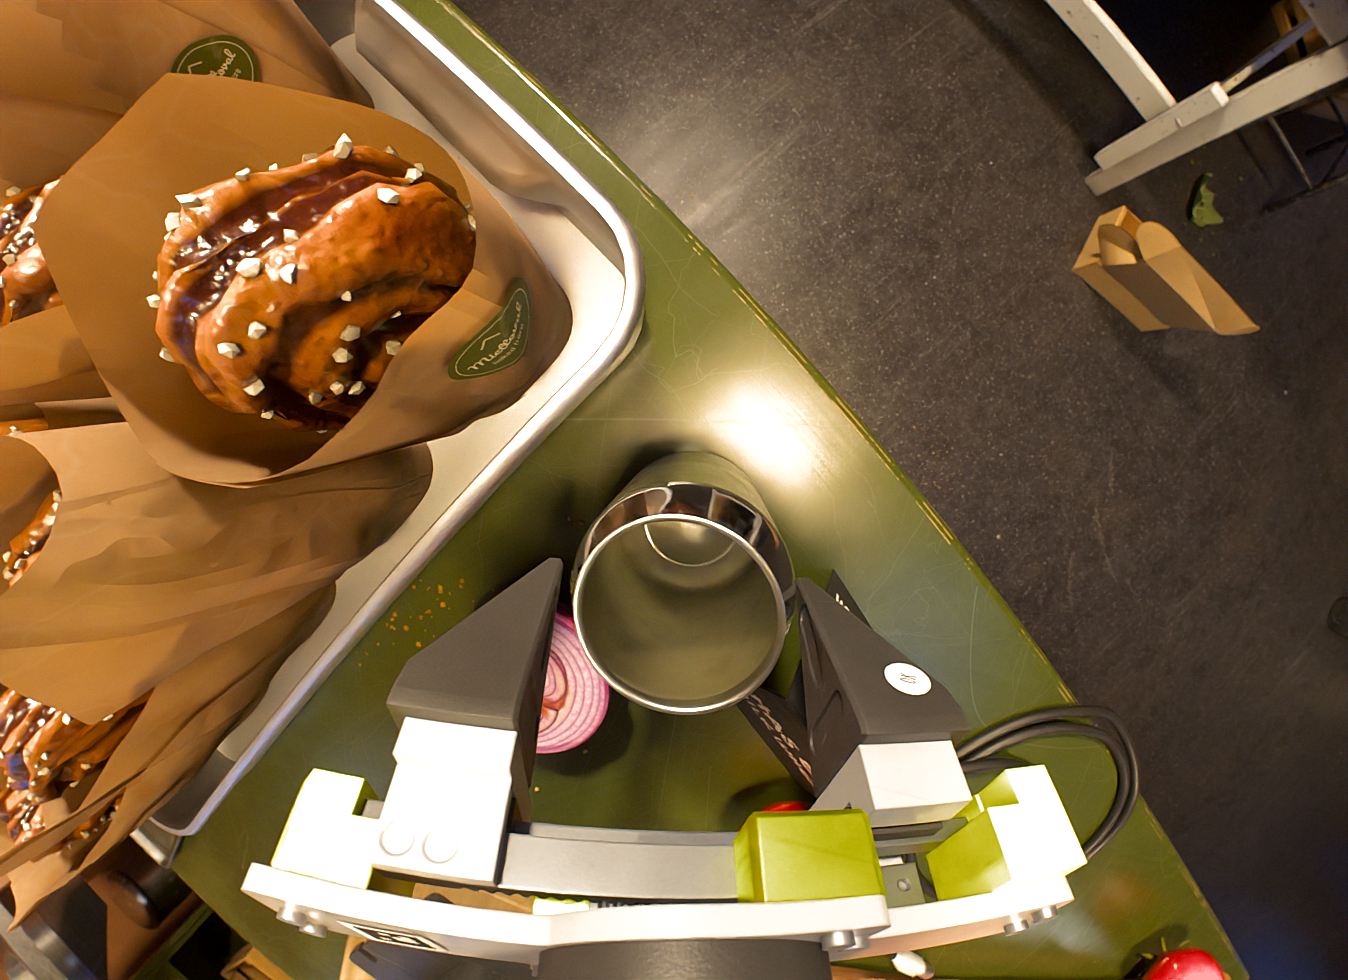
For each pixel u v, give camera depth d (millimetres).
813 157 1057
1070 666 1199
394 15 155
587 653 136
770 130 1052
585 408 242
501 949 76
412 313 122
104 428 95
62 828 114
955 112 1026
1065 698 254
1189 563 1149
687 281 232
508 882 78
